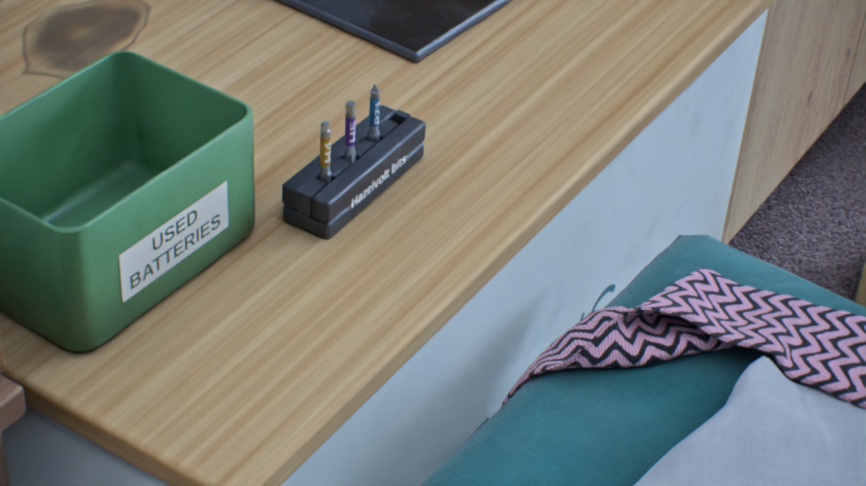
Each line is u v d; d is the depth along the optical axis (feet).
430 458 3.230
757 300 3.158
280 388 2.623
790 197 5.739
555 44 3.506
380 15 3.514
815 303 3.187
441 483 2.768
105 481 2.671
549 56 3.466
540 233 3.277
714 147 4.092
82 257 2.534
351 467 2.914
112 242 2.579
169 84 2.885
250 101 3.275
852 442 2.873
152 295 2.731
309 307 2.784
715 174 4.192
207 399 2.595
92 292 2.588
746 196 4.826
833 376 2.979
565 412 2.908
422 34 3.460
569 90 3.364
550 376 2.998
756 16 3.723
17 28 3.451
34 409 2.632
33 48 3.392
